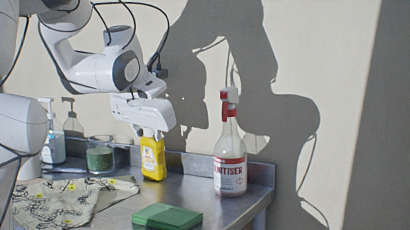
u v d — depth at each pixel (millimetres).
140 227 1666
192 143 2012
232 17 1874
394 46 1706
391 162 1770
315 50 1794
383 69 1729
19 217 1737
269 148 1909
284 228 1941
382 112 1753
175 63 1980
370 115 1768
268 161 1919
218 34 1903
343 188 1841
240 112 1924
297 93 1840
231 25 1881
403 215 1786
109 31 1712
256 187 1912
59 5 1394
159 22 1975
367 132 1780
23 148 1200
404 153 1751
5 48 1265
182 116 2007
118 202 1822
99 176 2018
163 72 1932
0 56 1257
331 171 1845
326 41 1776
